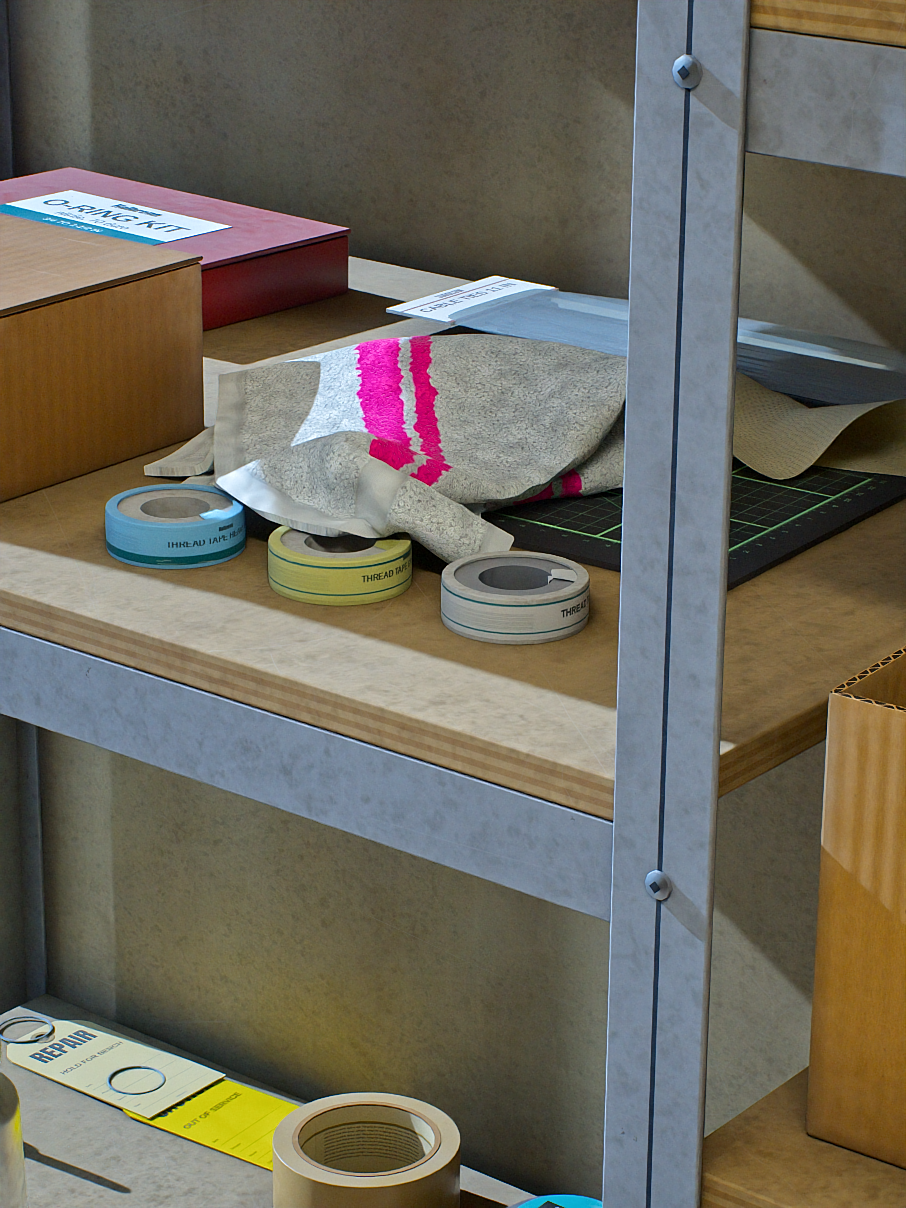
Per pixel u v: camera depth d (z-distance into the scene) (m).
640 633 0.971
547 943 1.716
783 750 1.049
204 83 1.704
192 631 1.120
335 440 1.164
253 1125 1.823
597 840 1.011
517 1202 1.749
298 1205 1.691
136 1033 1.932
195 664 1.107
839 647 1.112
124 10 1.727
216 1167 1.781
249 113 1.689
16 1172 1.605
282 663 1.091
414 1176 1.682
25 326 1.242
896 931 0.999
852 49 0.873
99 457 1.295
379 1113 1.756
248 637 1.115
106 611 1.139
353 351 1.300
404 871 1.770
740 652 1.106
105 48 1.744
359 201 1.657
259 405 1.287
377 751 1.063
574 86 1.549
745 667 1.092
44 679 1.161
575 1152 1.745
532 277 1.598
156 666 1.120
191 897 1.890
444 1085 1.796
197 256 1.318
